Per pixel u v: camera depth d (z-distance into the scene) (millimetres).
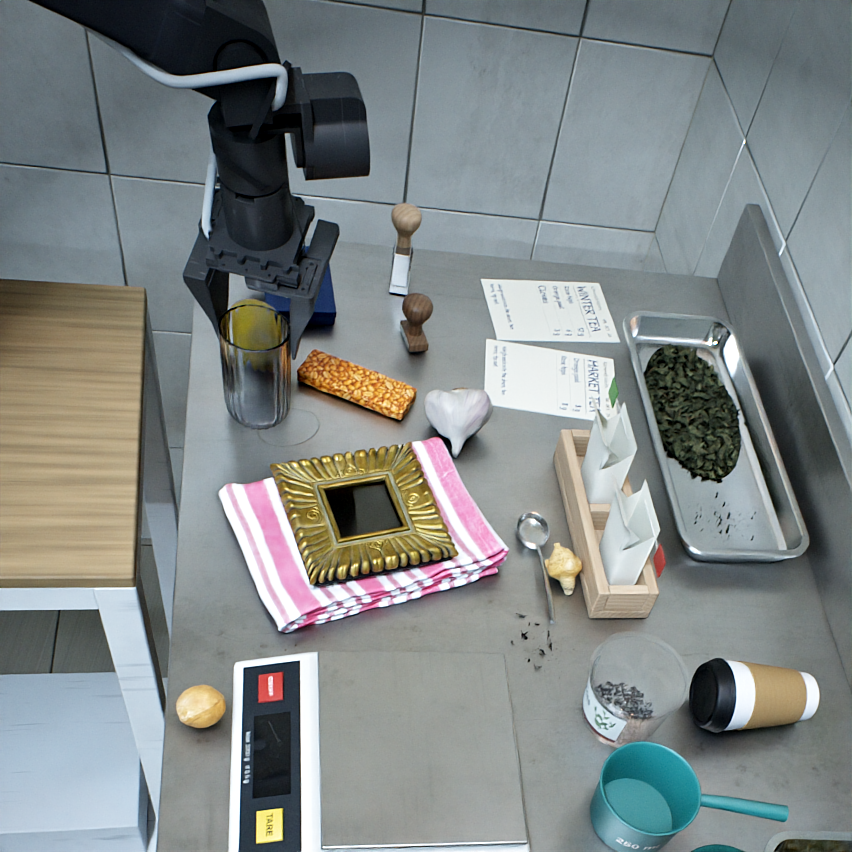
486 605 938
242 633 874
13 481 911
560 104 1356
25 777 1451
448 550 917
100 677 1554
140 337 1031
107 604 909
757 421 1106
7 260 1464
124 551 894
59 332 1014
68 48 1233
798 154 1101
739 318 1202
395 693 819
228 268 863
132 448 955
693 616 978
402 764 787
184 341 1616
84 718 1514
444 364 1095
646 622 963
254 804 768
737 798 815
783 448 1095
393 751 791
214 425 990
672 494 1015
